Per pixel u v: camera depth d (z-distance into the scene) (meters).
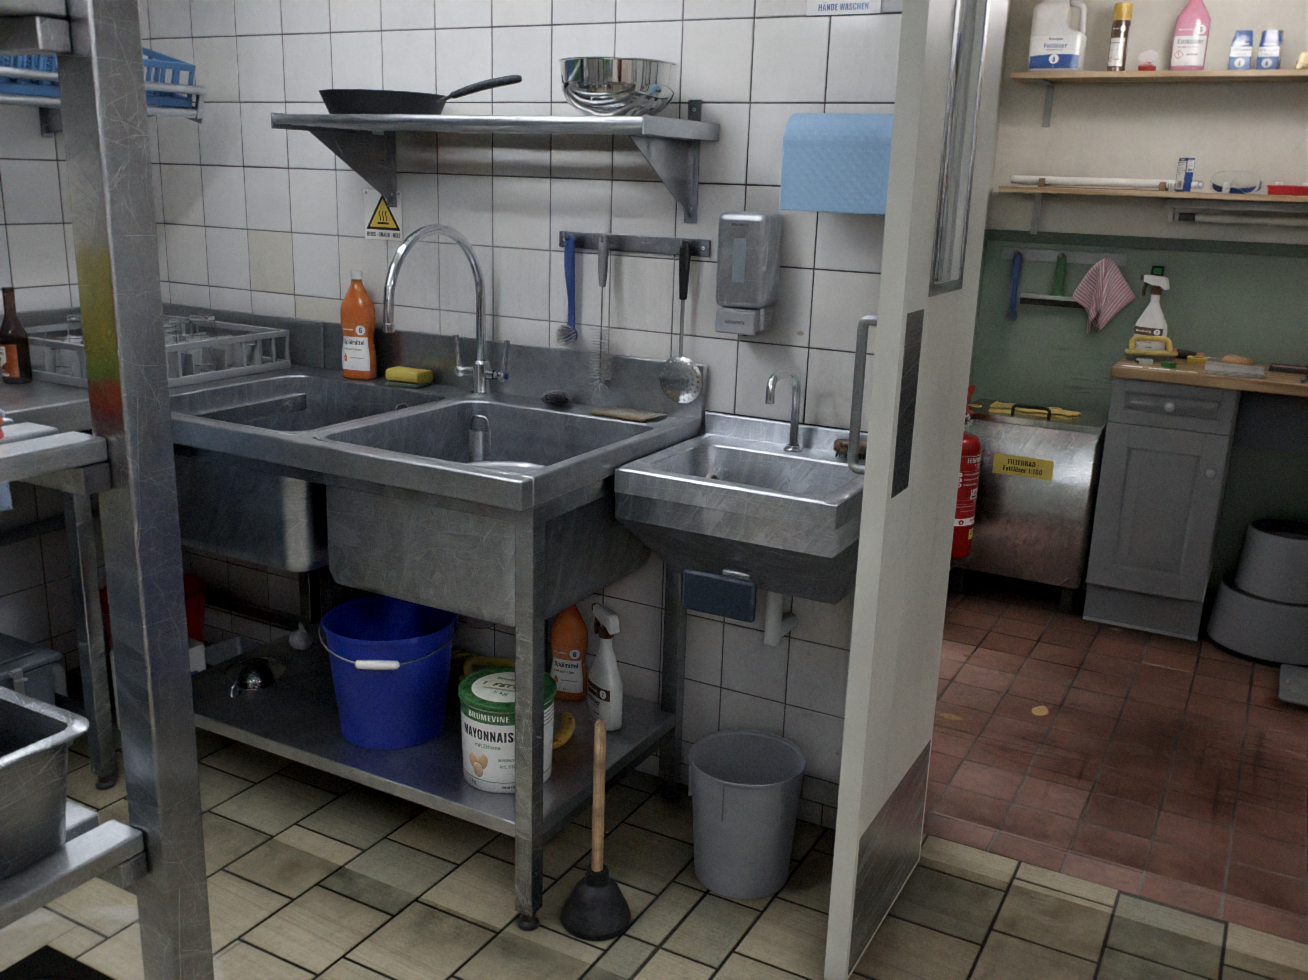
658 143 2.313
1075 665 3.607
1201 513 3.686
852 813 2.036
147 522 0.861
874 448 1.873
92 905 2.289
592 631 2.850
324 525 2.418
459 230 2.784
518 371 2.765
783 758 2.485
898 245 1.784
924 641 2.258
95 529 3.334
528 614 2.084
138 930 2.220
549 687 2.360
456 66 2.689
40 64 2.455
